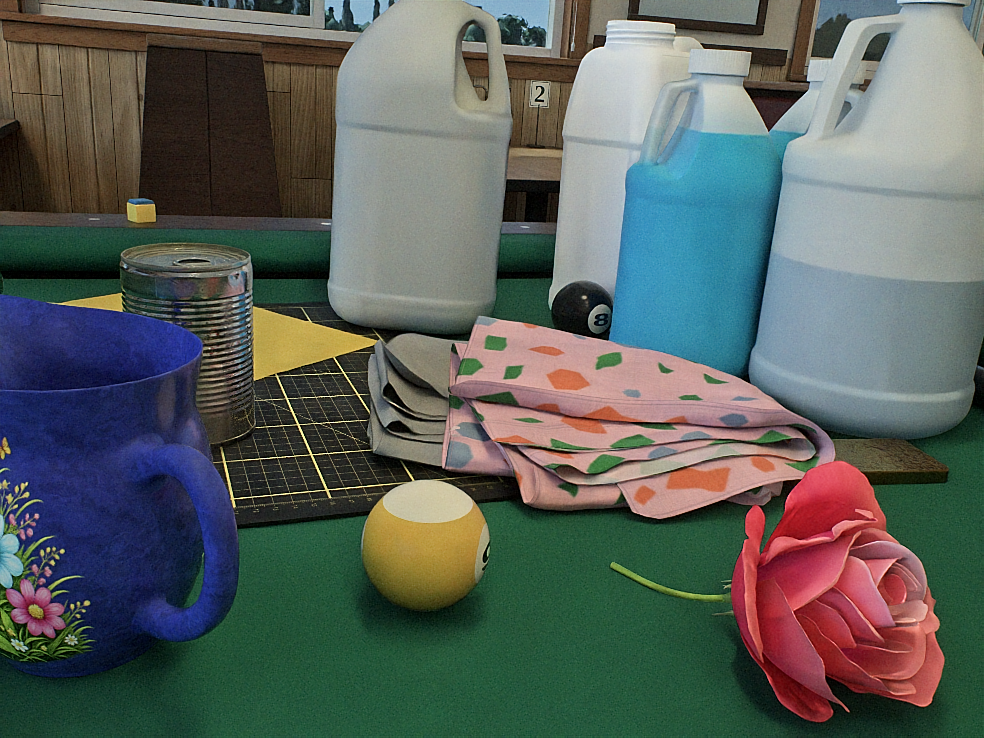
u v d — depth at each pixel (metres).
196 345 0.368
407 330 0.821
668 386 0.627
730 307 0.711
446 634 0.395
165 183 2.026
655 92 0.806
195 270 0.521
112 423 0.316
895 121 0.604
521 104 3.419
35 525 0.312
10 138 2.959
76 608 0.327
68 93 2.968
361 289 0.799
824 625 0.348
